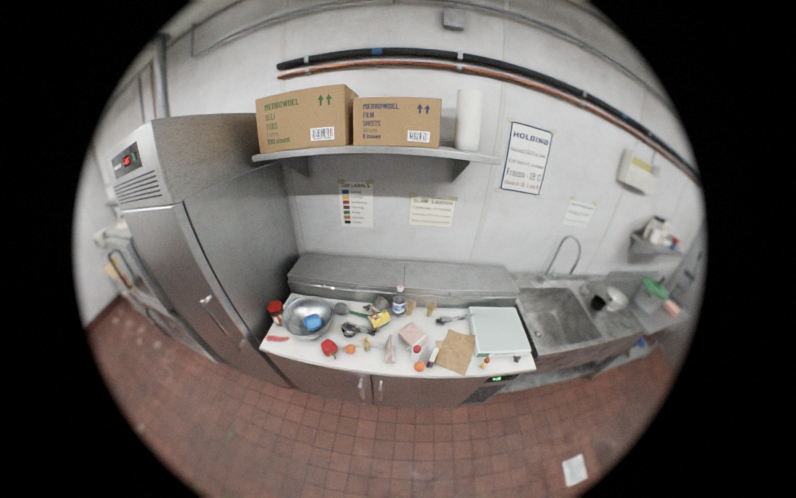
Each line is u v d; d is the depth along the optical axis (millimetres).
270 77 789
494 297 1115
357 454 973
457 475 810
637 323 824
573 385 1235
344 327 999
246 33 608
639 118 576
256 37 634
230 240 745
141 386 835
